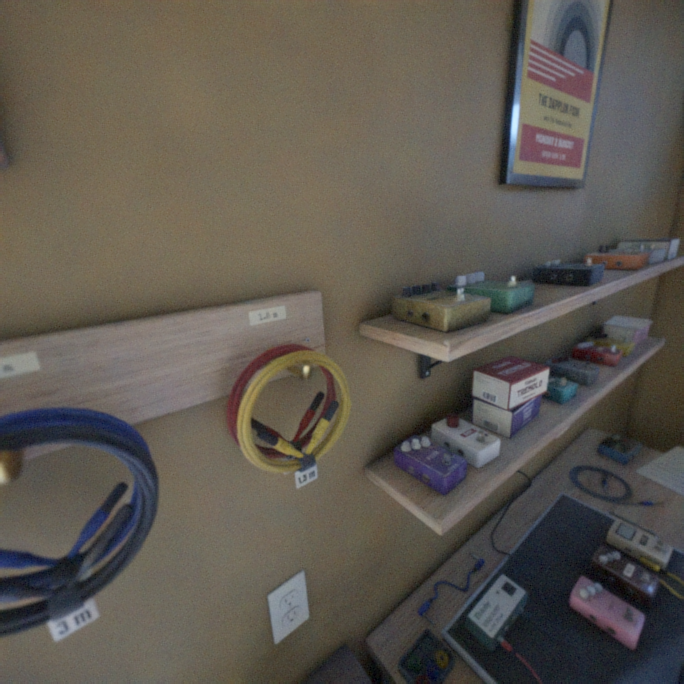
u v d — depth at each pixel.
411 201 0.582
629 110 1.050
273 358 0.423
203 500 0.464
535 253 0.884
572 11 0.725
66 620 0.309
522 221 0.812
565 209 0.933
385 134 0.520
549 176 0.809
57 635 0.307
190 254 0.391
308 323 0.477
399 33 0.498
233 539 0.506
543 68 0.705
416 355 0.676
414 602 0.829
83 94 0.311
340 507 0.634
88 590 0.311
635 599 0.776
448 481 0.552
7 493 0.337
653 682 0.644
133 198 0.348
